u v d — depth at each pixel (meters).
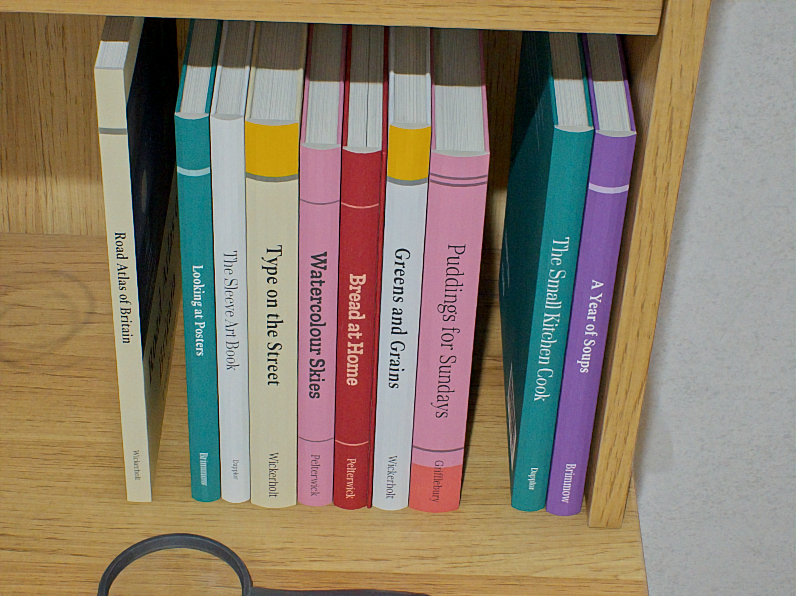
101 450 1.112
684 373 1.389
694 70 0.877
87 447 1.114
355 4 0.861
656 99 0.887
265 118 0.918
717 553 1.517
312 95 0.962
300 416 1.041
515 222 1.126
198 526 1.068
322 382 1.021
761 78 1.220
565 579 1.049
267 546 1.059
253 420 1.040
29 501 1.078
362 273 0.969
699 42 0.867
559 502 1.079
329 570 1.047
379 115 0.950
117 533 1.062
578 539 1.072
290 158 0.923
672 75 0.878
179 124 0.914
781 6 1.185
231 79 0.943
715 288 1.336
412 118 0.923
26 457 1.105
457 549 1.063
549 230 0.956
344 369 1.014
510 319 1.139
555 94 0.944
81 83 1.190
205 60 0.955
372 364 1.042
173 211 1.154
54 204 1.253
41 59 1.178
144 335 1.017
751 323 1.357
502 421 1.145
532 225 1.015
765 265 1.322
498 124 1.209
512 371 1.112
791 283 1.332
